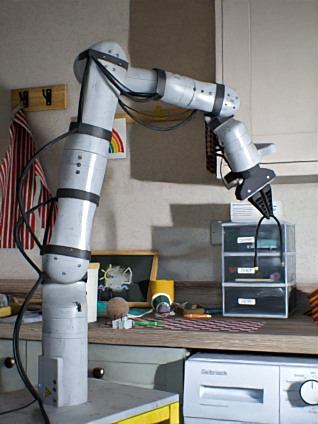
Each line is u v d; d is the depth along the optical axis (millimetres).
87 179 1234
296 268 2054
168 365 1559
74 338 1224
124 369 1601
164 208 2215
